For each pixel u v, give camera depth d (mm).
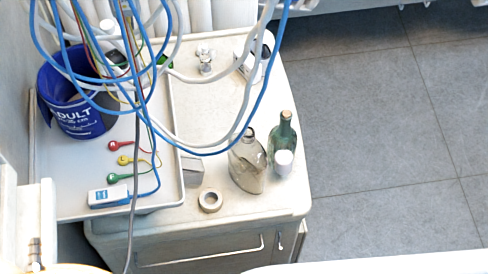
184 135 1295
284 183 1243
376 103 2245
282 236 1354
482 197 2068
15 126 948
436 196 2069
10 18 1005
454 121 2211
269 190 1236
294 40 2380
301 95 2258
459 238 1998
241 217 1194
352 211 2040
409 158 2137
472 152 2150
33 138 1015
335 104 2241
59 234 1133
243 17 1471
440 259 986
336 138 2173
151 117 850
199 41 1414
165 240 1252
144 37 668
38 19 694
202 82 754
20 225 712
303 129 2189
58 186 1005
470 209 2047
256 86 1356
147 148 1040
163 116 1071
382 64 2329
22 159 961
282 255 1494
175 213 1210
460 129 2195
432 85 2285
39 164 1009
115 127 1060
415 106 2240
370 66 2324
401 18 2437
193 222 1189
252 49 1365
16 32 1030
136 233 1177
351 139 2171
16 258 693
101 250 1245
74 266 418
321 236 1997
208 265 1470
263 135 1296
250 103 1334
